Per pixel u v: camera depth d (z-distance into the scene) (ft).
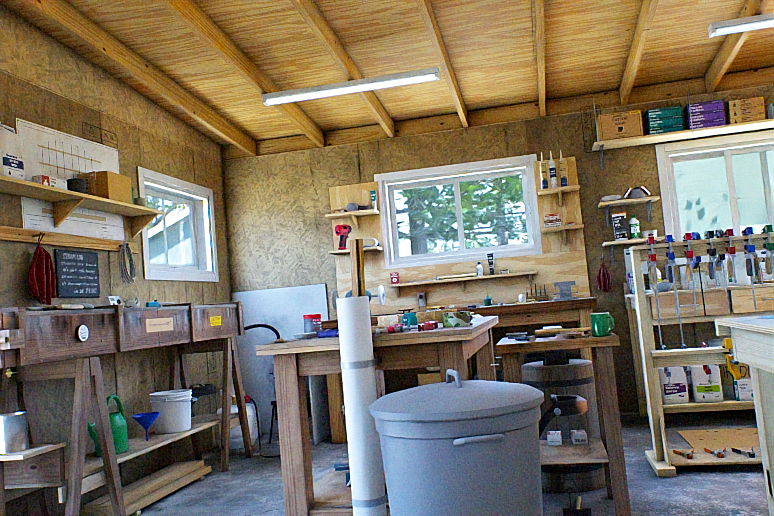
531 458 6.507
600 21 14.627
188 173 18.513
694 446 13.872
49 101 13.441
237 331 17.308
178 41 14.206
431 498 6.287
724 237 12.378
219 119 18.187
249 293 20.103
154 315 13.730
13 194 12.218
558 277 18.364
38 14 12.883
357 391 8.046
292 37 14.351
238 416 16.465
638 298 12.693
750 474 11.663
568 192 18.426
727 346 12.084
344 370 8.137
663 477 11.881
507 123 18.893
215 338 16.134
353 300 8.121
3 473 10.044
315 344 8.582
